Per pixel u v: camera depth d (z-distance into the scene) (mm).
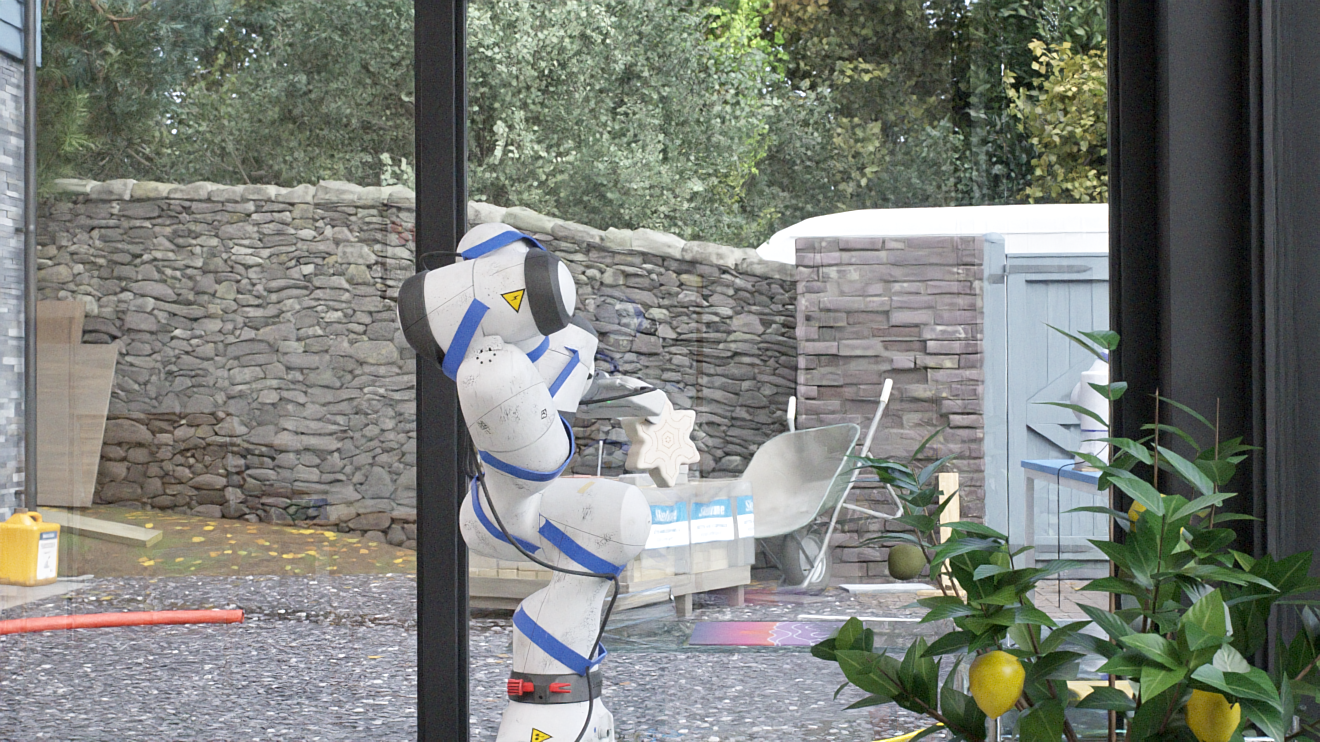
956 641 1970
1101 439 2063
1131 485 1938
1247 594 2272
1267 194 3290
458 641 3555
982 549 1946
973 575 1968
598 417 3214
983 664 1954
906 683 2075
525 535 2729
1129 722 2086
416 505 3562
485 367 2558
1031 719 1988
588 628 2738
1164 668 1862
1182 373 3363
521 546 2739
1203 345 3362
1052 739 1960
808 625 3349
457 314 2571
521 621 2734
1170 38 3371
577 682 2719
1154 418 3478
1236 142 3363
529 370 2578
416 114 3569
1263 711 1870
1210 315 3362
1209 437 3359
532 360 2811
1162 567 1953
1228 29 3366
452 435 3542
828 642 2183
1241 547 3355
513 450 2606
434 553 3542
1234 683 1868
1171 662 1864
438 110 3550
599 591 2739
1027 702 2011
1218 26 3367
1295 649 2221
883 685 2078
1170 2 3371
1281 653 2214
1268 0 3294
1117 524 3496
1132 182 3485
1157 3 3457
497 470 2640
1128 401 3481
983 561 1972
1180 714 1956
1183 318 3364
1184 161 3367
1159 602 2046
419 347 2598
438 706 3538
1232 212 3362
